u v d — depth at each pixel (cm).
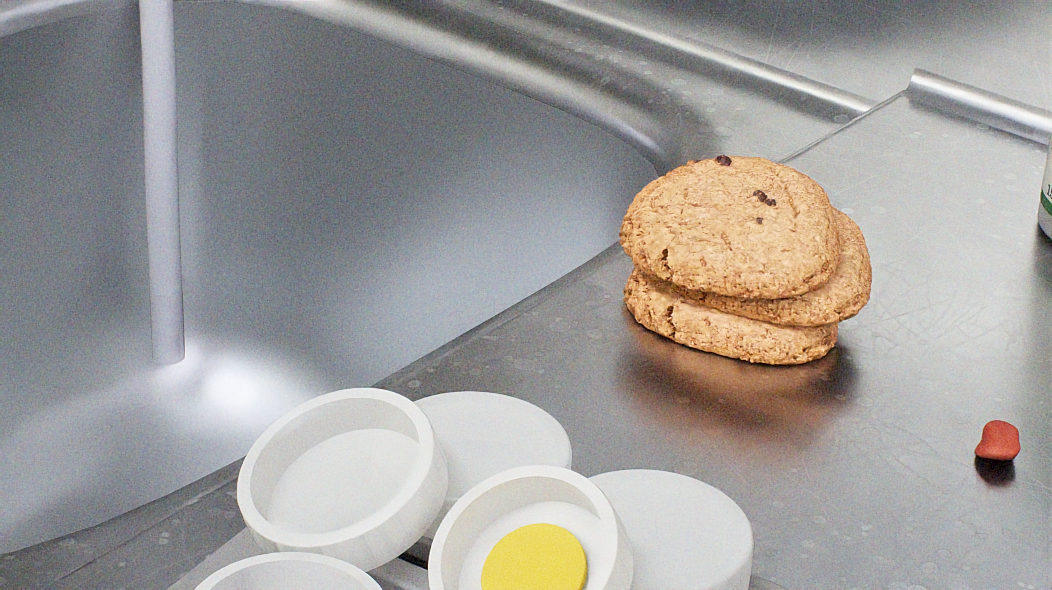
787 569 62.7
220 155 117.9
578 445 68.2
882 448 68.7
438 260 112.4
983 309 77.3
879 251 81.0
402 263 114.4
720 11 100.8
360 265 116.8
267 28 113.8
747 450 68.3
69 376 119.2
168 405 121.9
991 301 77.8
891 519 65.2
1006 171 87.9
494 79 105.2
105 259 118.3
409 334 116.1
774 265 71.6
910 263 80.2
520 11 107.8
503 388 71.1
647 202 75.1
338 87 112.8
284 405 121.7
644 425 69.4
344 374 120.3
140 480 118.5
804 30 98.0
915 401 71.4
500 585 56.7
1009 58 91.3
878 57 95.8
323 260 118.5
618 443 68.4
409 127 110.4
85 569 61.3
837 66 97.5
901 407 71.0
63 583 60.7
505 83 104.8
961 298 78.0
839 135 90.4
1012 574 62.9
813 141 90.2
